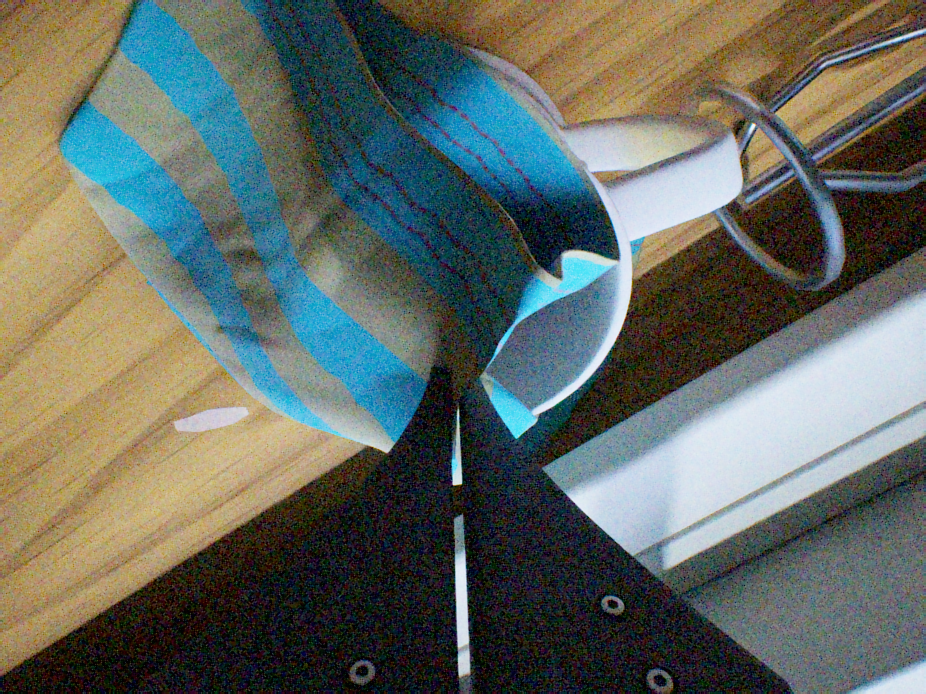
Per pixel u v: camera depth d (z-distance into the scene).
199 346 0.264
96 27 0.206
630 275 0.158
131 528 0.307
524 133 0.137
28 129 0.219
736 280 0.275
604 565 0.082
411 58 0.146
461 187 0.125
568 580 0.079
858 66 0.237
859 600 0.229
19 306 0.248
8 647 0.336
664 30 0.224
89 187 0.219
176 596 0.331
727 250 0.268
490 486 0.095
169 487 0.297
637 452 0.231
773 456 0.235
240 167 0.187
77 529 0.304
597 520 0.242
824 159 0.253
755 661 0.070
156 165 0.215
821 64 0.220
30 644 0.337
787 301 0.283
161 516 0.305
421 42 0.148
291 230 0.154
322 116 0.153
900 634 0.215
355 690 0.065
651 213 0.162
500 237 0.116
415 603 0.075
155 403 0.275
